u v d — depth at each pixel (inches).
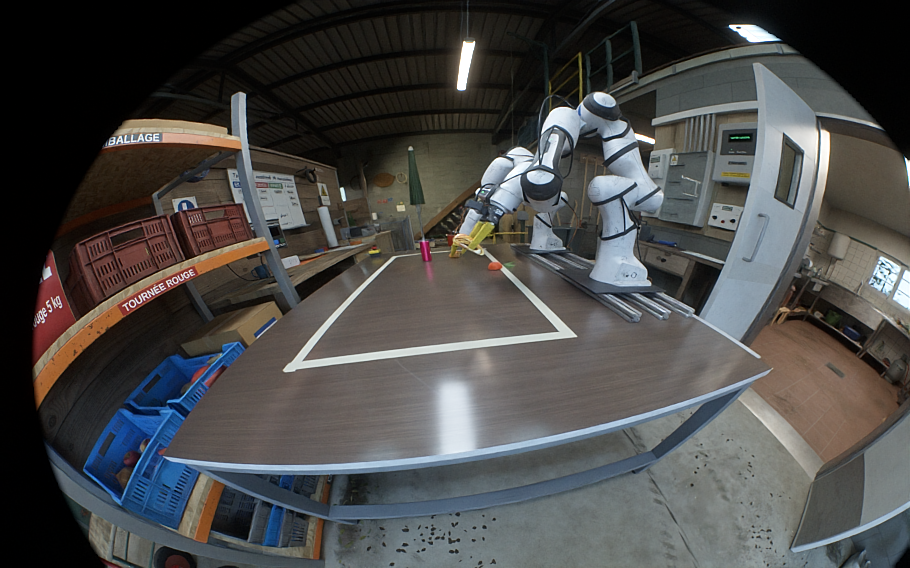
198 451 8.10
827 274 77.15
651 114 51.74
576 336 19.10
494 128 215.49
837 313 72.24
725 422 41.12
